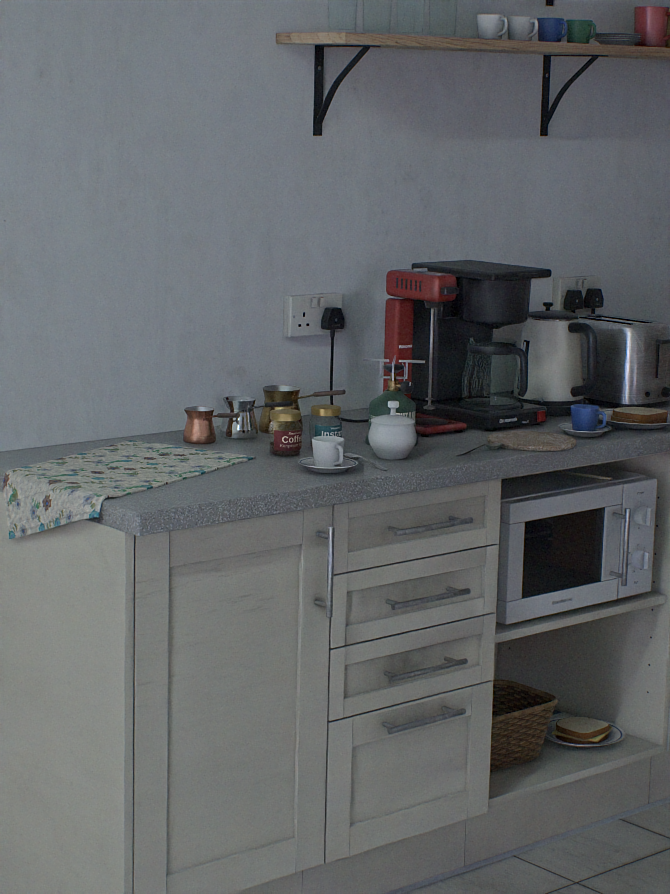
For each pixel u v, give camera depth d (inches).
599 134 185.74
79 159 147.86
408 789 150.69
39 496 135.34
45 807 139.94
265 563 137.50
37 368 148.28
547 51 166.88
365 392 170.97
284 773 141.82
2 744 143.67
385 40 154.63
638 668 173.05
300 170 162.25
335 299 165.64
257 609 137.67
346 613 143.44
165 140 152.81
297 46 160.02
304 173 162.59
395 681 145.17
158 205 153.32
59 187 147.08
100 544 131.00
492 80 175.29
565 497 159.18
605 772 170.00
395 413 147.88
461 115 173.43
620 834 168.70
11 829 143.95
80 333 150.36
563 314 169.06
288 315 162.86
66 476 137.64
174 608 132.74
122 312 152.64
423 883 156.67
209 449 149.88
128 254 152.17
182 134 153.79
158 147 152.47
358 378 170.16
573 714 179.64
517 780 162.31
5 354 146.23
